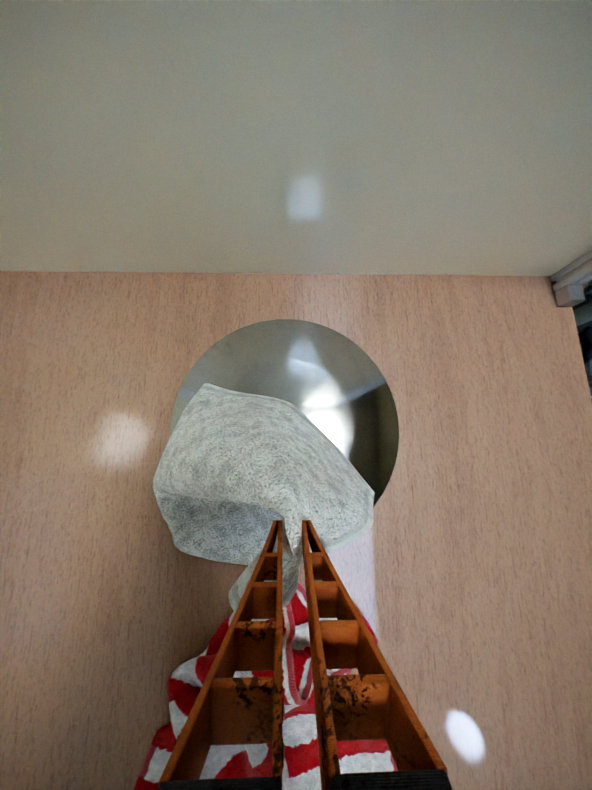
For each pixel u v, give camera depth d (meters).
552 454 0.313
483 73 0.156
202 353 0.315
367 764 0.252
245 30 0.138
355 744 0.252
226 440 0.188
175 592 0.272
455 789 0.254
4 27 0.135
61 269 0.321
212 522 0.266
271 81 0.157
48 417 0.295
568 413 0.322
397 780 0.052
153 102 0.166
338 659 0.083
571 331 0.341
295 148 0.193
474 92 0.164
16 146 0.189
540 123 0.181
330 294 0.335
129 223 0.256
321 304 0.332
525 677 0.272
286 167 0.207
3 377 0.300
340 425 0.290
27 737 0.246
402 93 0.164
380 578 0.282
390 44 0.143
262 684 0.066
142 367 0.309
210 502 0.266
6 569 0.268
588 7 0.132
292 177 0.215
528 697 0.269
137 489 0.286
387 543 0.288
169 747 0.247
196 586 0.273
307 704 0.241
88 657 0.259
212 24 0.135
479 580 0.286
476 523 0.296
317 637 0.077
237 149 0.193
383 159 0.202
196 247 0.289
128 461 0.291
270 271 0.332
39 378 0.302
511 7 0.132
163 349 0.314
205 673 0.231
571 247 0.300
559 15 0.135
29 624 0.261
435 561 0.287
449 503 0.298
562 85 0.162
